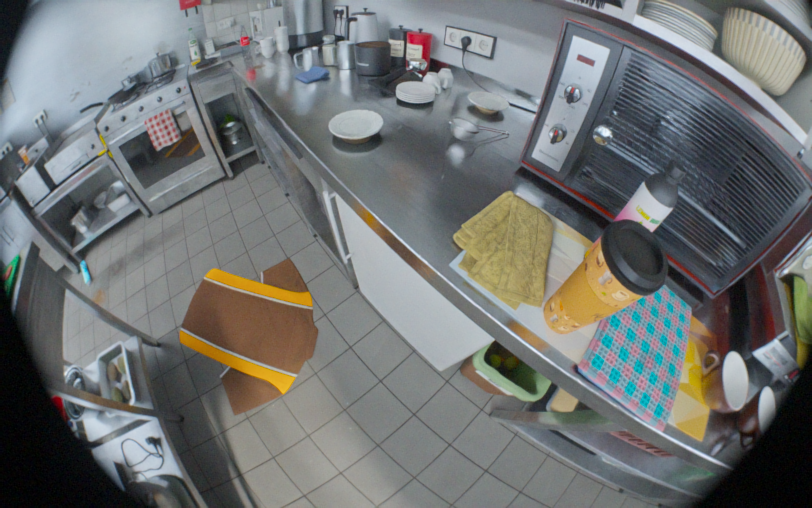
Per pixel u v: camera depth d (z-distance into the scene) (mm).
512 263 296
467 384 830
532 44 683
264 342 858
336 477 473
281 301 1029
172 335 725
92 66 658
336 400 736
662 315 235
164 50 1136
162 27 1027
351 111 593
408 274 522
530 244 320
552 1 444
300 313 1005
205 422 483
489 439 634
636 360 194
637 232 183
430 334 641
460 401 772
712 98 178
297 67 889
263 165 1798
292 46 1266
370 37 987
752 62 139
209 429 466
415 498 433
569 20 295
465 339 477
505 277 287
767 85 128
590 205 407
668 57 396
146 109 912
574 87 321
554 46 635
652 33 258
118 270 834
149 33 962
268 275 1123
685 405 120
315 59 898
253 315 943
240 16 1493
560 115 389
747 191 160
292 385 746
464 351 520
